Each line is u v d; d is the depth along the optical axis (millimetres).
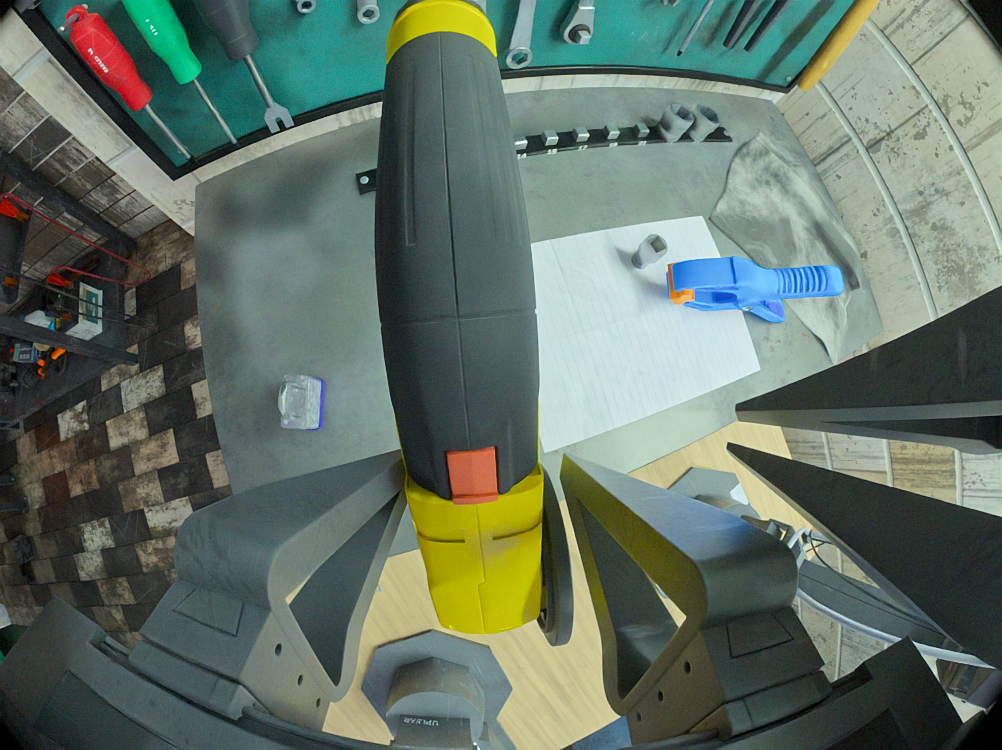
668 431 315
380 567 88
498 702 415
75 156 706
